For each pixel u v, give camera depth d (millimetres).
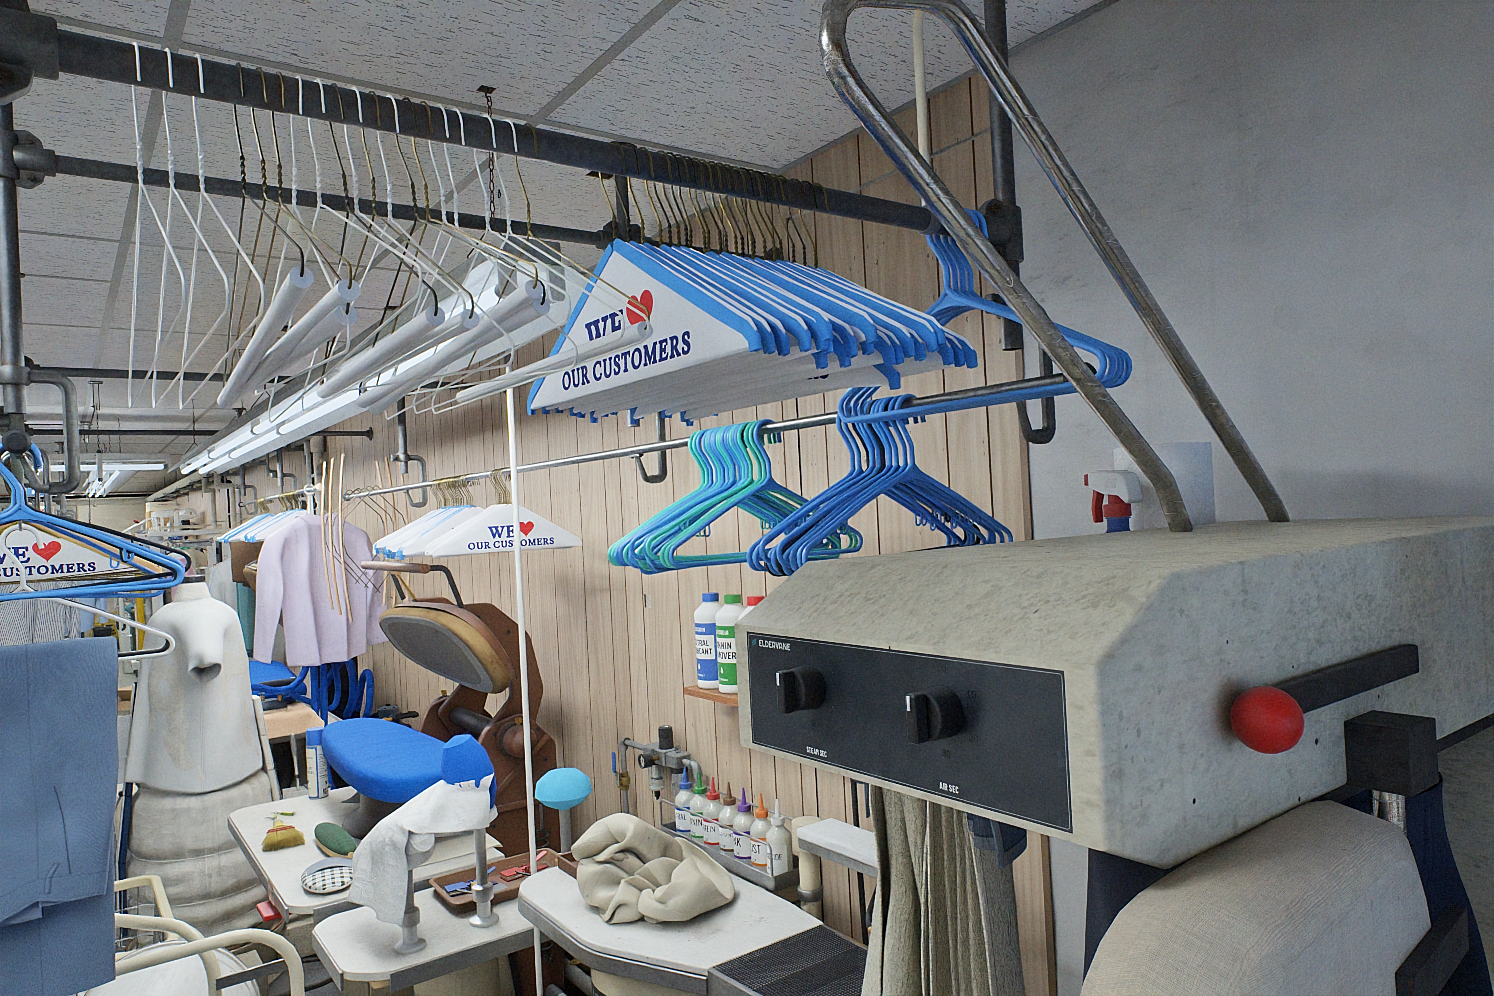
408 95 1725
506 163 2082
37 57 625
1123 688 526
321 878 2475
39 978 1570
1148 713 539
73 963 1595
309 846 2840
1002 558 737
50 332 3508
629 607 2894
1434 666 783
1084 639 537
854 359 838
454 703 3375
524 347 3455
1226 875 527
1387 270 1230
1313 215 1299
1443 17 1171
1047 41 1629
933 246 1164
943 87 1805
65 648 1590
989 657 570
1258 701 563
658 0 1451
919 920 1144
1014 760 557
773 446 2288
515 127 821
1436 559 793
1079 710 521
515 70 1652
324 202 1662
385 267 2861
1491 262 1142
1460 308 1168
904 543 1948
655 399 1030
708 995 1704
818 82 1761
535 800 3008
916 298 1896
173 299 3112
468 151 2000
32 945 1568
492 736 2949
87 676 1596
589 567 3101
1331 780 668
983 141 1747
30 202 2164
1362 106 1246
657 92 1770
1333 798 712
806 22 1541
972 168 1770
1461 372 1170
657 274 823
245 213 2310
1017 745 555
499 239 1562
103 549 1546
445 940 2195
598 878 1966
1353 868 560
